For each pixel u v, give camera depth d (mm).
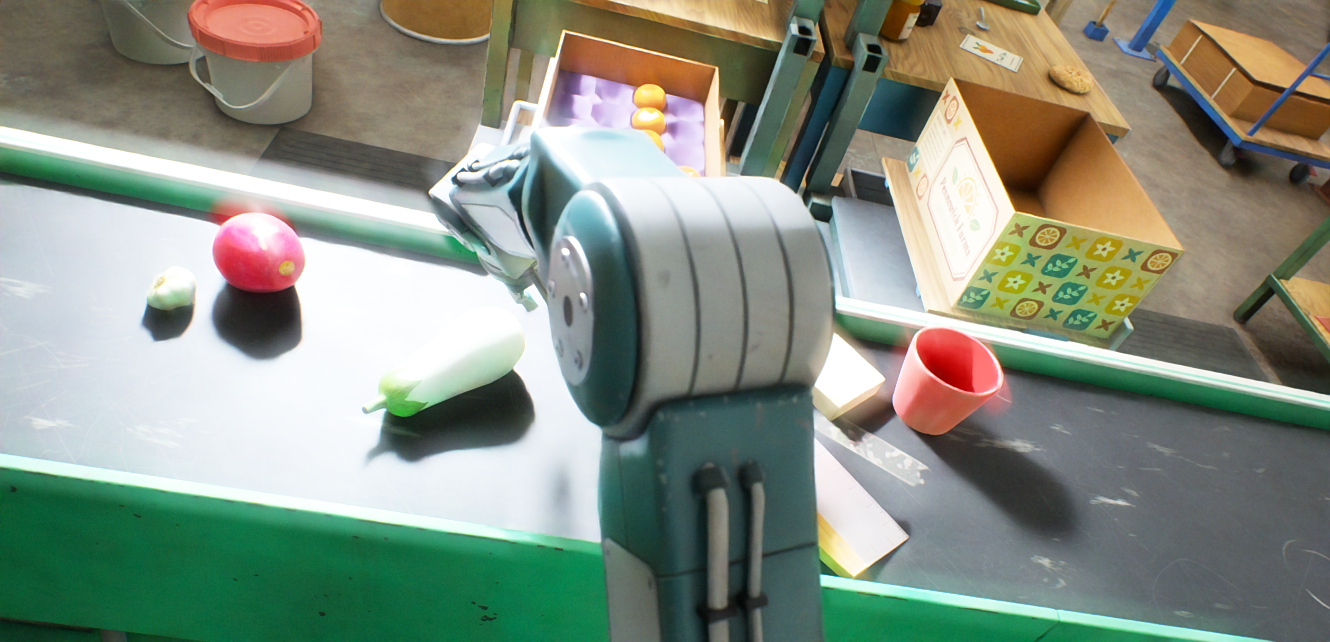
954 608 712
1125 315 1356
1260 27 5848
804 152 1725
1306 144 3816
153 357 810
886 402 1014
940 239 1437
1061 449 1030
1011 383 1098
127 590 720
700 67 1519
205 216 961
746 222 298
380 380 809
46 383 763
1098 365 1133
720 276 285
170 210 955
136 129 2235
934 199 1491
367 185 2291
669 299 277
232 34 2245
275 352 849
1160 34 5141
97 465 719
